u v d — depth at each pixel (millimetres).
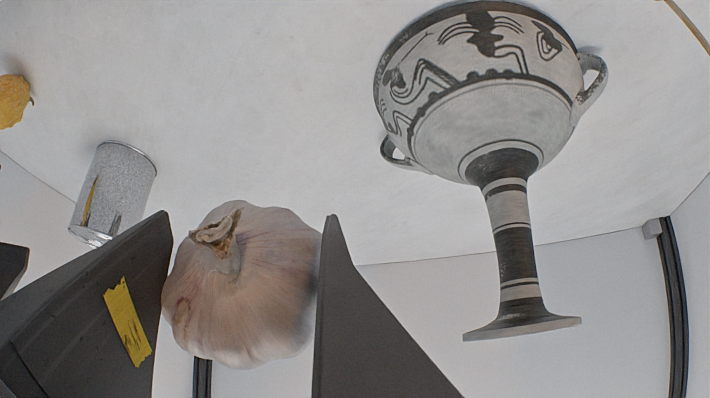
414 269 693
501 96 176
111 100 248
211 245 55
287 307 82
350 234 562
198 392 679
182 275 79
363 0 182
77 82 214
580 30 175
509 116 182
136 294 72
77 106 245
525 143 191
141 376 67
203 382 695
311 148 337
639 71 191
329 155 349
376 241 591
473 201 439
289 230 93
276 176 390
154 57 211
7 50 133
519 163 197
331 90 261
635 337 439
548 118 182
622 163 325
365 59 230
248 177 393
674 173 327
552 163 342
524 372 514
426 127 214
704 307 303
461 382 551
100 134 295
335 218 87
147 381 69
